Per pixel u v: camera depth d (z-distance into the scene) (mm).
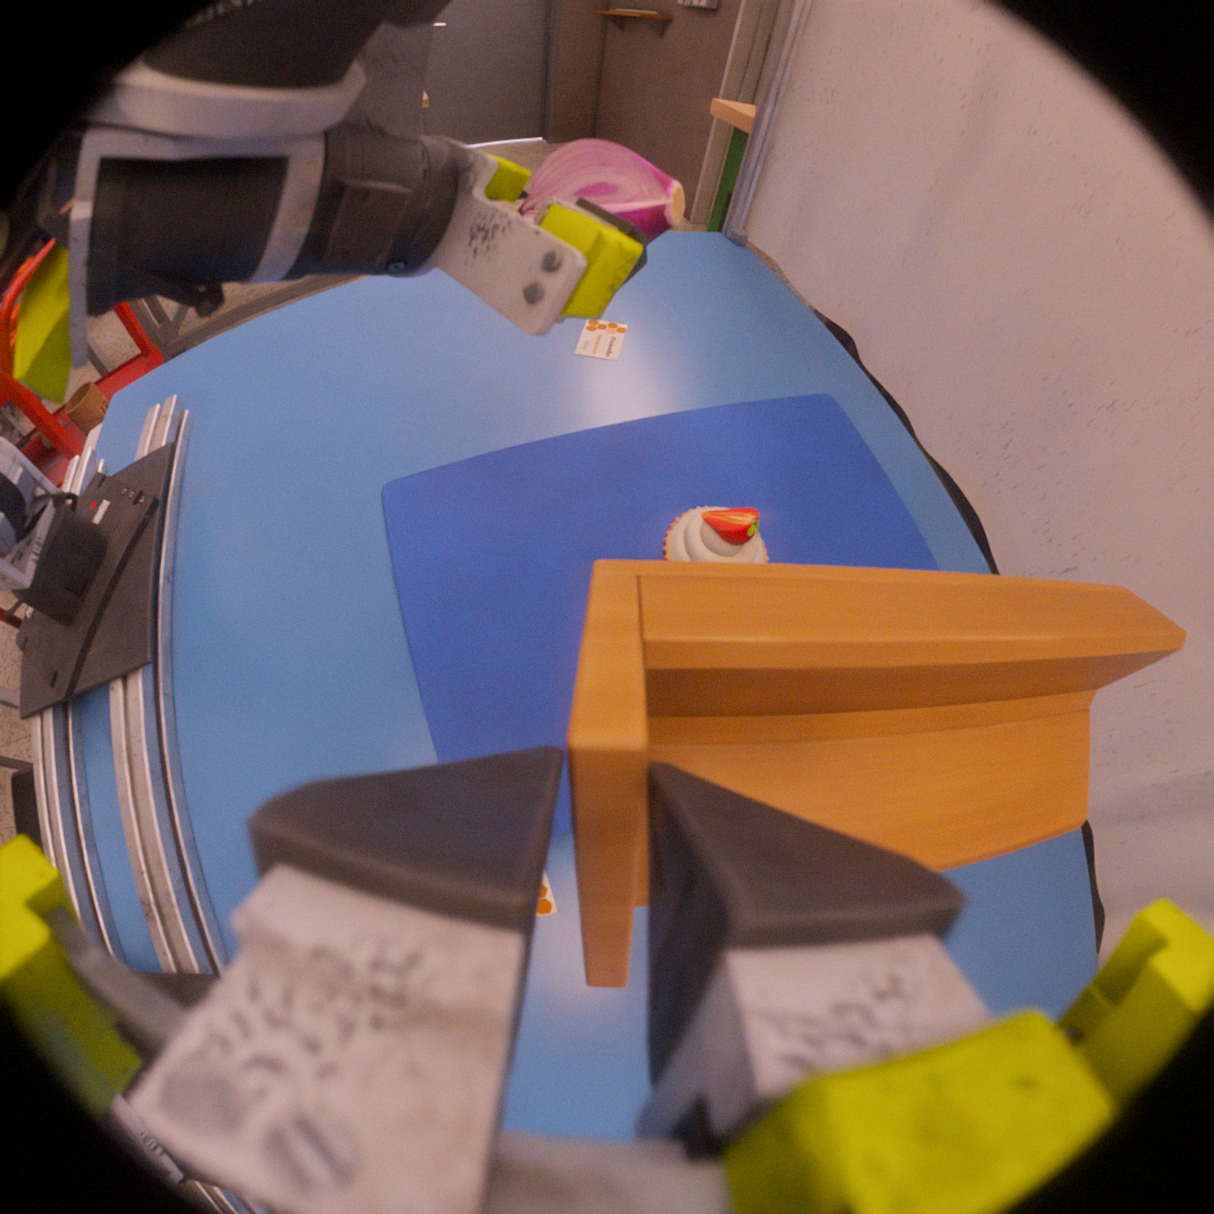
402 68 69
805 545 354
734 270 502
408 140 92
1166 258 103
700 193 1716
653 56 1368
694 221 1872
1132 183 88
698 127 1454
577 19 1393
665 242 514
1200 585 166
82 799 216
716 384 414
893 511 378
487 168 104
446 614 310
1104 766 270
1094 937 244
